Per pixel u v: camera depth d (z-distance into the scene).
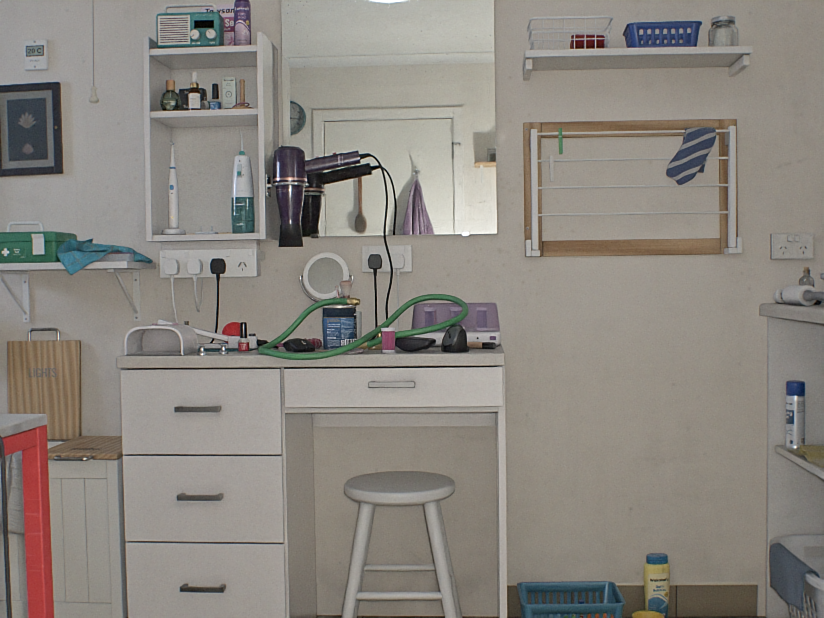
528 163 2.719
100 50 2.796
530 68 2.567
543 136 2.714
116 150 2.803
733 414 2.717
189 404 2.374
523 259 2.740
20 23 2.809
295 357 2.301
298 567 2.529
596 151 2.718
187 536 2.385
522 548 2.766
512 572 2.770
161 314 2.810
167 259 2.591
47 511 1.435
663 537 2.740
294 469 2.496
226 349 2.529
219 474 2.375
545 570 2.764
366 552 2.647
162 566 2.392
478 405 2.330
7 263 2.588
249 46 2.569
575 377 2.741
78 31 2.799
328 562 2.802
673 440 2.730
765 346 2.706
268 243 2.784
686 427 2.726
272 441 2.364
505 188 2.737
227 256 2.603
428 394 2.337
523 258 2.740
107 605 2.515
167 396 2.377
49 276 2.827
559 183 2.727
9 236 2.599
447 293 2.756
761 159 2.690
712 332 2.714
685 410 2.725
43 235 2.593
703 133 2.621
